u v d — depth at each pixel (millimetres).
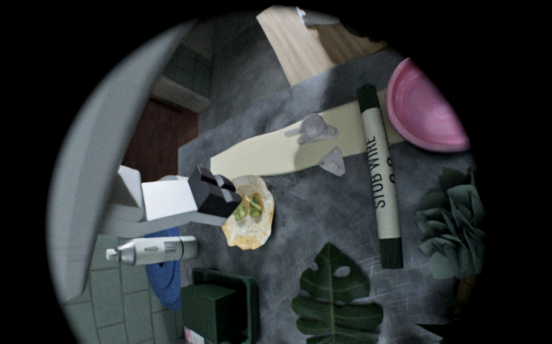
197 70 1786
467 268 119
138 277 1371
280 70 1368
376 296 229
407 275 208
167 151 2494
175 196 71
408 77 185
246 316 359
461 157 171
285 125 307
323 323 263
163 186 73
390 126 215
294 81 408
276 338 324
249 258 360
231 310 330
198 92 1805
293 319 303
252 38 1542
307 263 287
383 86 216
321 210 273
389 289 220
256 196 344
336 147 255
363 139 235
